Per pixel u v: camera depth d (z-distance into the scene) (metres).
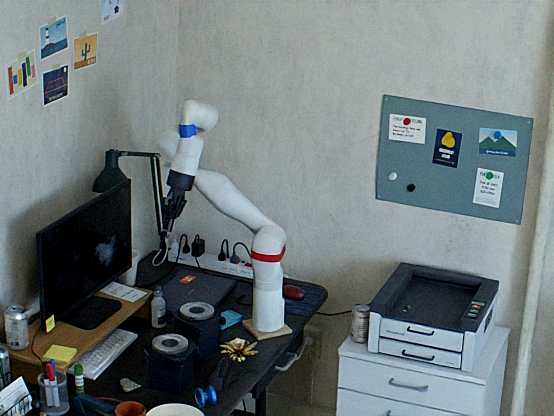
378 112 3.862
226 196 3.375
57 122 3.234
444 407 3.688
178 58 3.965
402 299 3.769
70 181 3.369
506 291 3.969
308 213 4.044
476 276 3.909
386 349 3.678
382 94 3.838
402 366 3.670
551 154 3.682
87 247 3.209
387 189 3.932
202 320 3.269
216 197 3.372
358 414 3.771
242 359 3.330
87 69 3.355
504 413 4.128
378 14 3.752
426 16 3.718
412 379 3.680
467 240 3.940
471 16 3.685
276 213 4.073
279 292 3.473
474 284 3.871
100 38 3.399
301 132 3.949
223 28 3.890
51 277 3.038
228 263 3.877
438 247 3.973
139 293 3.460
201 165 4.080
